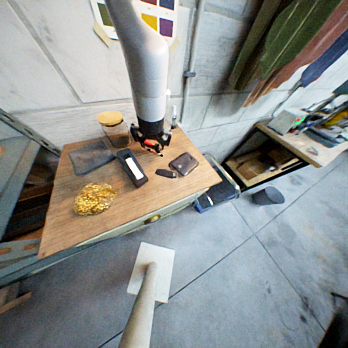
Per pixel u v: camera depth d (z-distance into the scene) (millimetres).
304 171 1786
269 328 738
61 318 690
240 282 883
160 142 302
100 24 213
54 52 219
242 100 617
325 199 1470
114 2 77
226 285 866
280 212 1297
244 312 779
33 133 316
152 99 157
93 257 903
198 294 823
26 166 269
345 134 892
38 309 702
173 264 924
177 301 791
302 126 891
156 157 391
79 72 261
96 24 211
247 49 314
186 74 352
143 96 152
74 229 236
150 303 451
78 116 342
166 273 875
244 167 1280
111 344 648
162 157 394
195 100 484
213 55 354
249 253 1015
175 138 469
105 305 746
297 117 701
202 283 864
